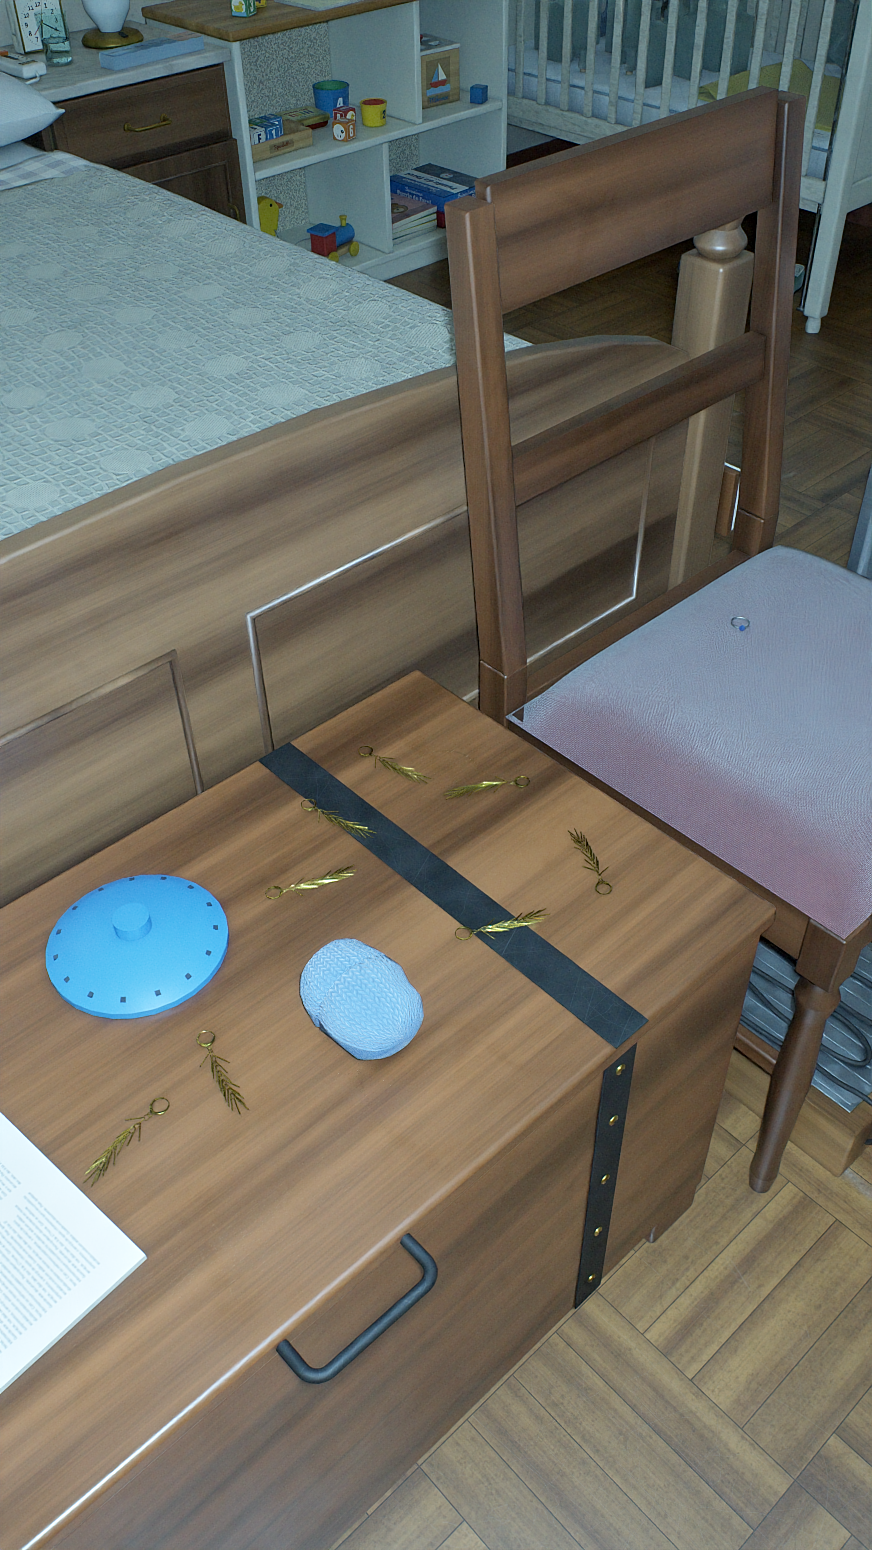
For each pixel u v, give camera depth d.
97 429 1.425
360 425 1.072
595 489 1.355
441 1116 0.863
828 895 1.048
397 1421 1.008
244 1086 0.884
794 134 1.184
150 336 1.607
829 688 1.212
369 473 1.108
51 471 1.356
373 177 3.039
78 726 1.024
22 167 2.108
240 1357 0.746
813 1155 1.360
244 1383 0.772
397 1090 0.879
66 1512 0.687
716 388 1.274
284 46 3.013
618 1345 1.222
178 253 1.814
